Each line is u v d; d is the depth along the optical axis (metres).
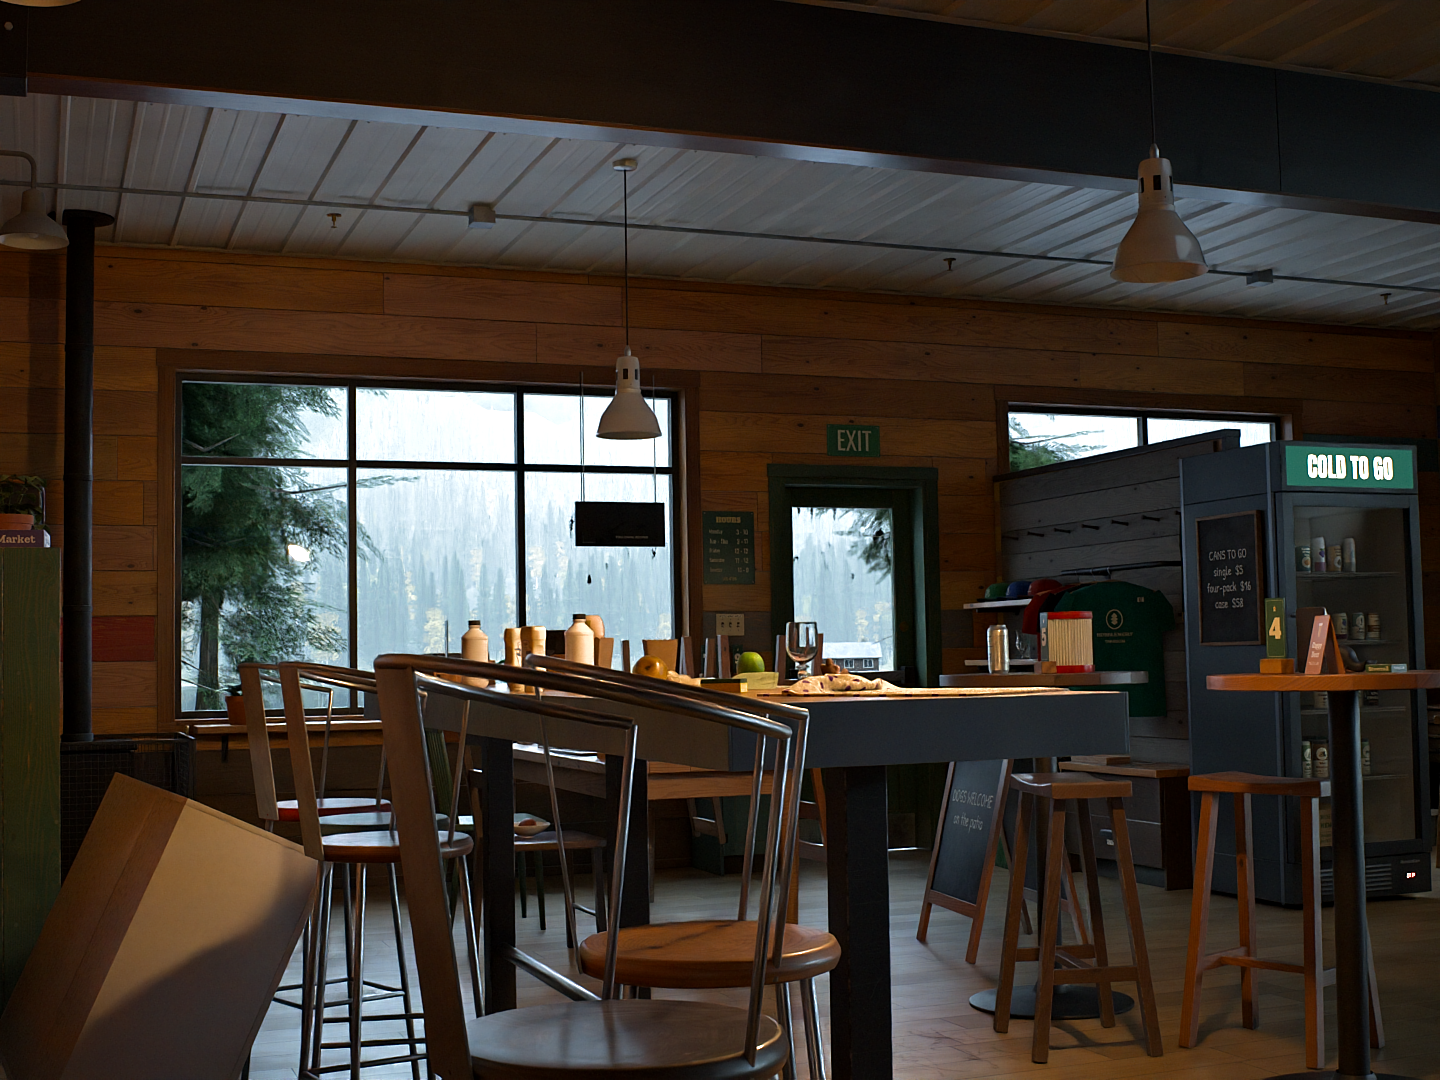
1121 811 4.837
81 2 4.741
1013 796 6.733
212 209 7.985
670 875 9.067
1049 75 5.866
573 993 4.472
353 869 8.757
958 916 7.444
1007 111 5.796
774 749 2.609
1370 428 11.299
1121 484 8.986
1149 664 8.510
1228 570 7.726
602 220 8.282
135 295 8.555
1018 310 10.381
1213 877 7.837
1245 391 10.949
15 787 5.352
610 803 4.123
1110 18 5.746
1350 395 11.255
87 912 4.157
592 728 3.211
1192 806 7.986
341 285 8.930
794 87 5.515
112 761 7.678
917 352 10.115
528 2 5.212
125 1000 3.638
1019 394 10.336
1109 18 5.750
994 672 5.644
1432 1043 4.818
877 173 7.620
